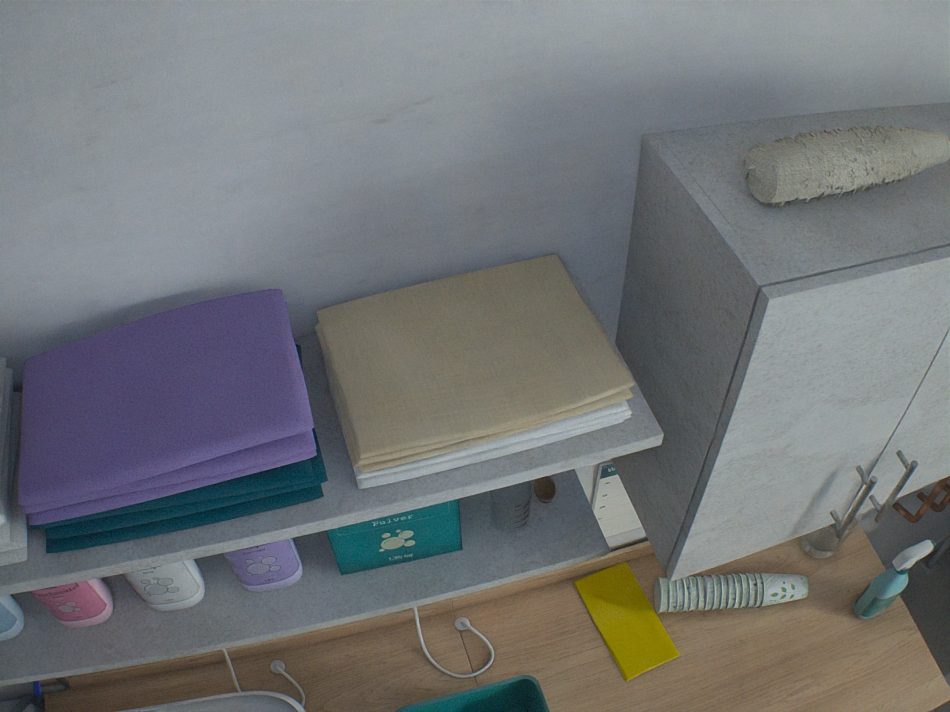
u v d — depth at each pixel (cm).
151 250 90.1
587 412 94.1
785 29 91.7
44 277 87.6
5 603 112.3
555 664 165.3
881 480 124.8
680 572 124.1
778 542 128.7
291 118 83.7
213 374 87.2
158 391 85.4
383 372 93.5
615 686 161.5
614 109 94.7
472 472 93.0
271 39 76.2
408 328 98.4
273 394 84.8
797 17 90.7
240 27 74.2
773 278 81.3
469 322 98.9
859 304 85.2
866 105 104.4
